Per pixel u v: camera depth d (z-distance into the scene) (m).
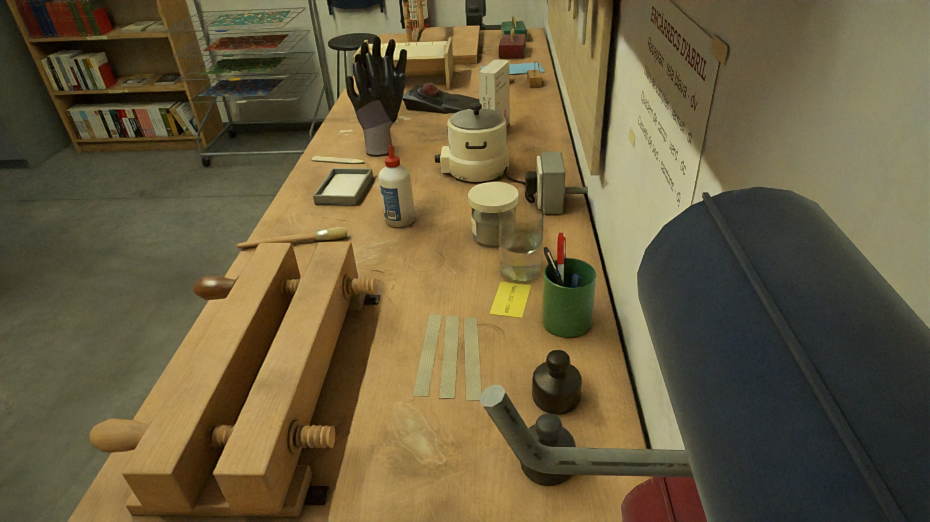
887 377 0.141
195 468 0.684
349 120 1.727
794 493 0.133
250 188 3.378
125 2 3.617
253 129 4.071
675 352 0.195
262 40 3.430
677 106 0.638
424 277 1.073
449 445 0.768
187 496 0.667
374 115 1.455
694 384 0.178
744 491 0.145
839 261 0.181
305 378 0.760
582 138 1.210
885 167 0.295
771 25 0.417
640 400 0.840
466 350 0.910
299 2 3.591
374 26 3.654
